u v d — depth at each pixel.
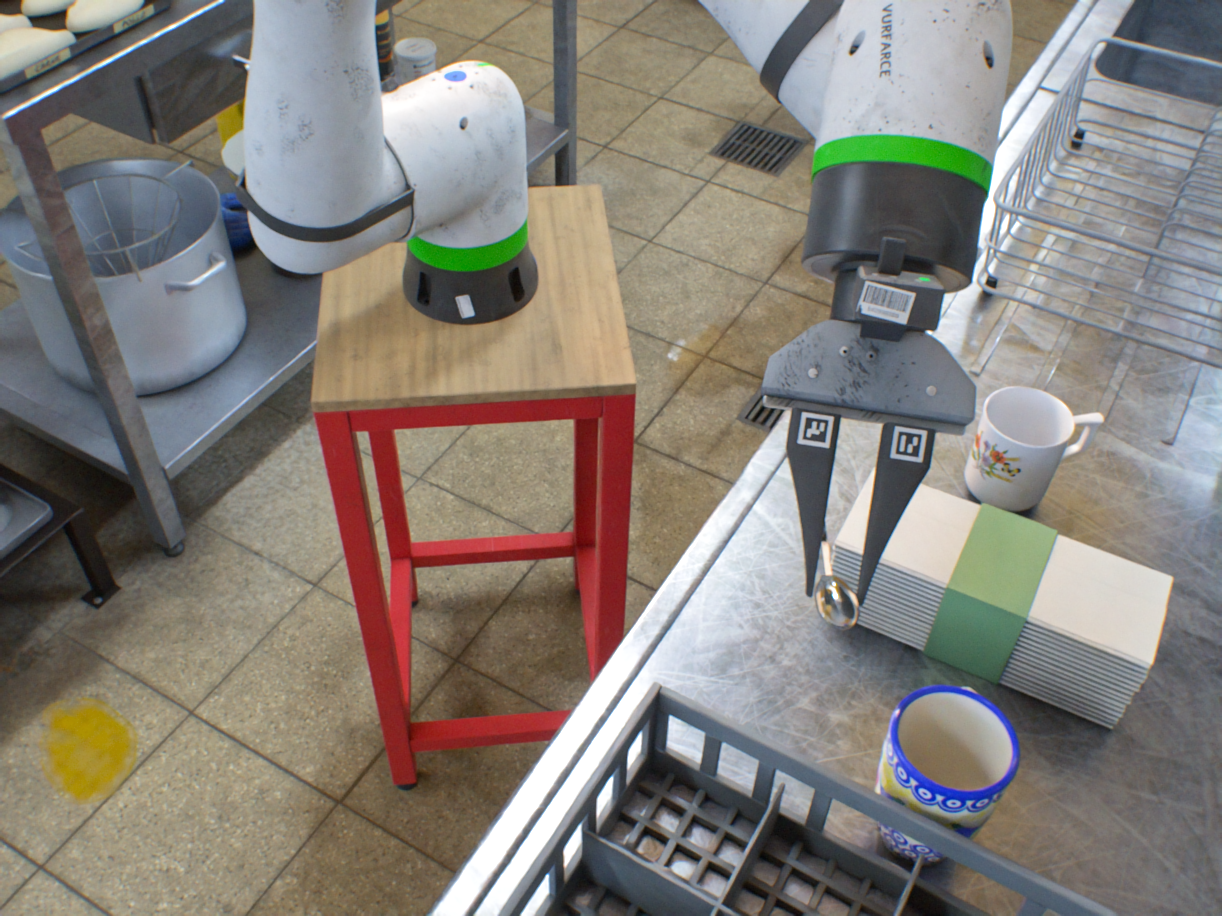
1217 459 1.100
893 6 0.662
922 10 0.655
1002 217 1.237
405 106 1.147
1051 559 0.897
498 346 1.292
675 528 2.179
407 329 1.308
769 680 0.917
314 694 1.917
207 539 2.136
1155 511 1.048
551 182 2.961
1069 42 1.662
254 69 0.984
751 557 1.001
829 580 0.700
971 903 0.797
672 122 3.173
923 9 0.655
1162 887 0.807
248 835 1.747
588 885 0.800
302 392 2.410
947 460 1.087
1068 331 1.220
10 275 2.655
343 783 1.809
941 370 0.673
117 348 1.788
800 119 0.846
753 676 0.919
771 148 3.107
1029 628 0.866
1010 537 0.910
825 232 0.675
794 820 0.804
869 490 0.943
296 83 0.964
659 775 0.858
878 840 0.827
